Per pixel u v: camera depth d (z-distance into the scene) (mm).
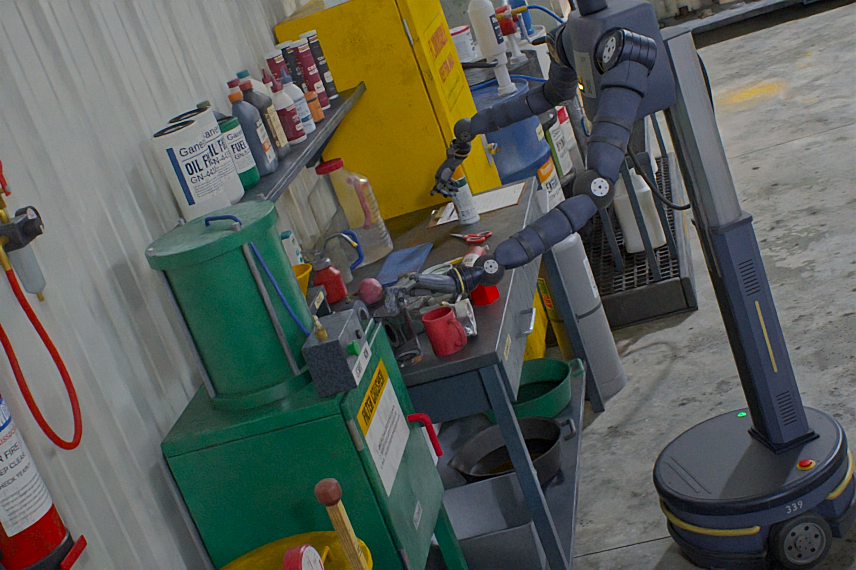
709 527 3494
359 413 2812
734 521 3443
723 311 3553
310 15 4470
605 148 2980
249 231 2774
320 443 2783
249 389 2858
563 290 4612
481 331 3323
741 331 3480
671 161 6836
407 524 2924
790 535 3448
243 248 2772
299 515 2854
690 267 5541
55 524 2181
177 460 2846
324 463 2799
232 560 2919
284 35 4505
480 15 5291
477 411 3290
